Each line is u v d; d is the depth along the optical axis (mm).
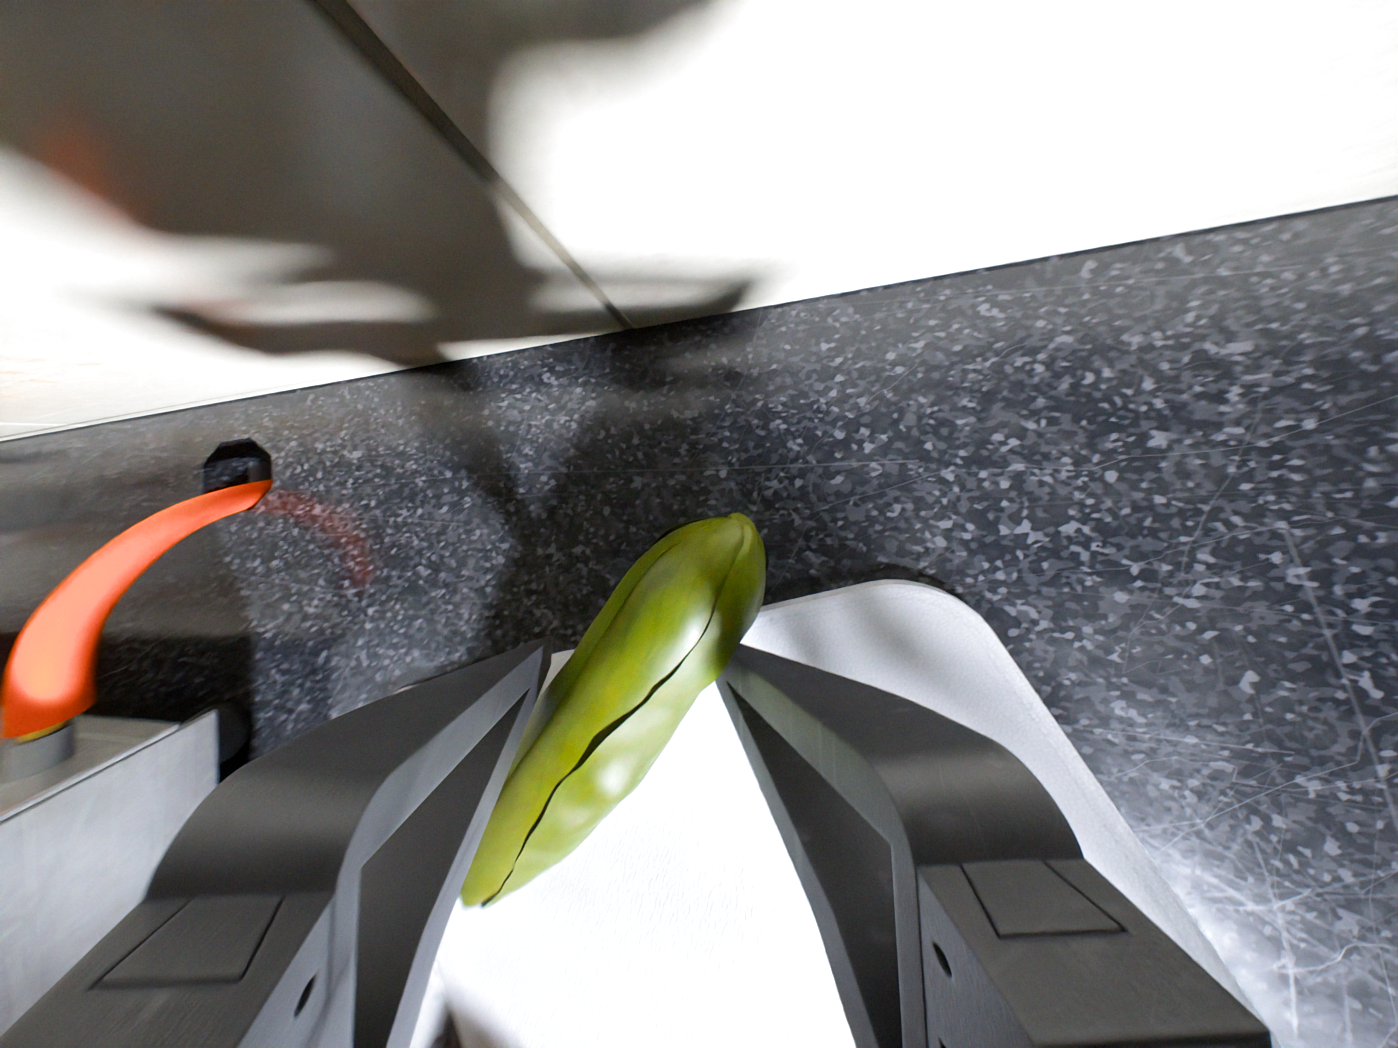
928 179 68
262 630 164
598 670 89
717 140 55
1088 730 98
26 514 212
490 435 148
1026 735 97
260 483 182
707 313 127
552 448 141
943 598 105
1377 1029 82
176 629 176
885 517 114
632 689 84
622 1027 112
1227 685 93
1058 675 100
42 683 115
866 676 107
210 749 136
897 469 114
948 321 115
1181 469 99
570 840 93
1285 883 87
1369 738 86
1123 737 96
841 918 55
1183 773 93
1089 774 94
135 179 51
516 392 147
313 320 101
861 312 121
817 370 122
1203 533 97
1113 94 54
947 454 112
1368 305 94
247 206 58
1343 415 93
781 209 73
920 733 54
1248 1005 84
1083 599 101
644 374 136
